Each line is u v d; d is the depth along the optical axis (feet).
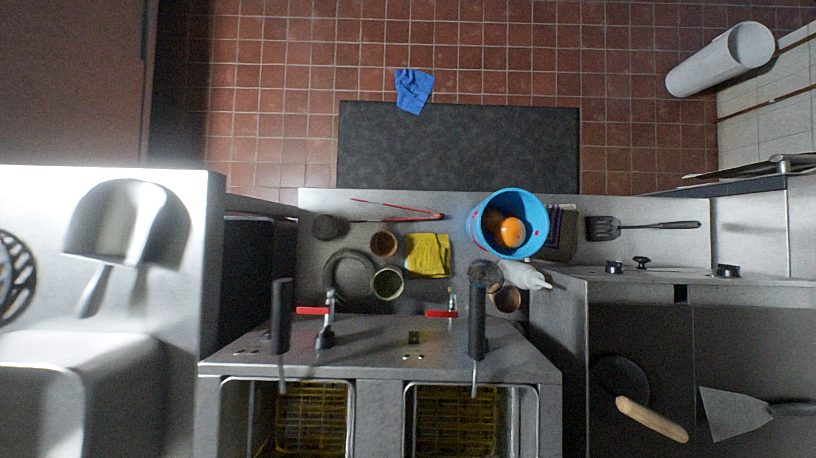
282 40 4.322
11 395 1.187
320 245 2.042
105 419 0.949
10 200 1.233
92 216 1.141
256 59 4.301
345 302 1.928
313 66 4.298
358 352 1.165
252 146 4.239
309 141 4.243
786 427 1.428
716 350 1.446
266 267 3.635
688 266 2.037
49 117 2.680
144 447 1.101
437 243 1.984
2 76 2.369
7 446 1.177
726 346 1.447
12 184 1.236
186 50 4.308
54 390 1.188
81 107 2.935
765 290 1.495
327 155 4.234
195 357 1.202
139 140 3.574
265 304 3.320
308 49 4.310
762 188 1.802
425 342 1.287
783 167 1.794
